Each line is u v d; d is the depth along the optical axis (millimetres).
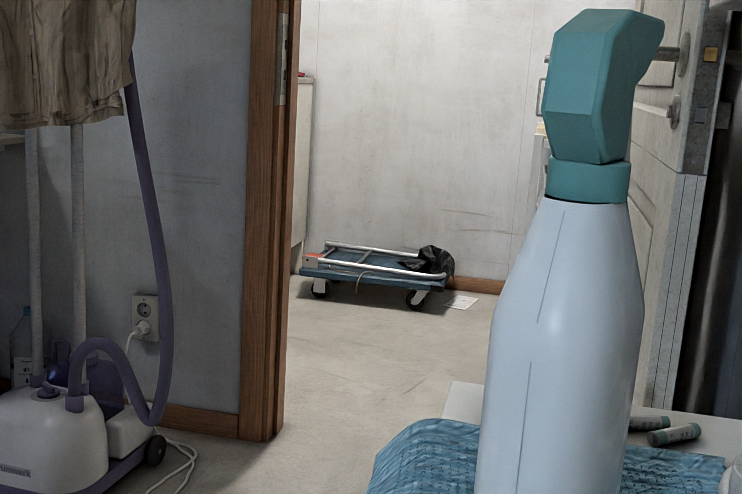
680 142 969
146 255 2059
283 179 1989
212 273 2031
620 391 341
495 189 3557
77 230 1700
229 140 1952
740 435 580
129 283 2085
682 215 983
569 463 324
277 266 2024
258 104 1908
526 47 3413
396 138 3603
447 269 3366
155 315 2053
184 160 1986
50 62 1565
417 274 3276
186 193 2002
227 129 1948
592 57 303
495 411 334
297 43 1952
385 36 3525
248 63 1905
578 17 322
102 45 1527
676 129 1006
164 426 2137
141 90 1973
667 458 512
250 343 2035
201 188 1992
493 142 3519
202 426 2113
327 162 3690
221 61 1917
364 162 3655
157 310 2057
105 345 1655
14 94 1600
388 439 2152
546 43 3393
